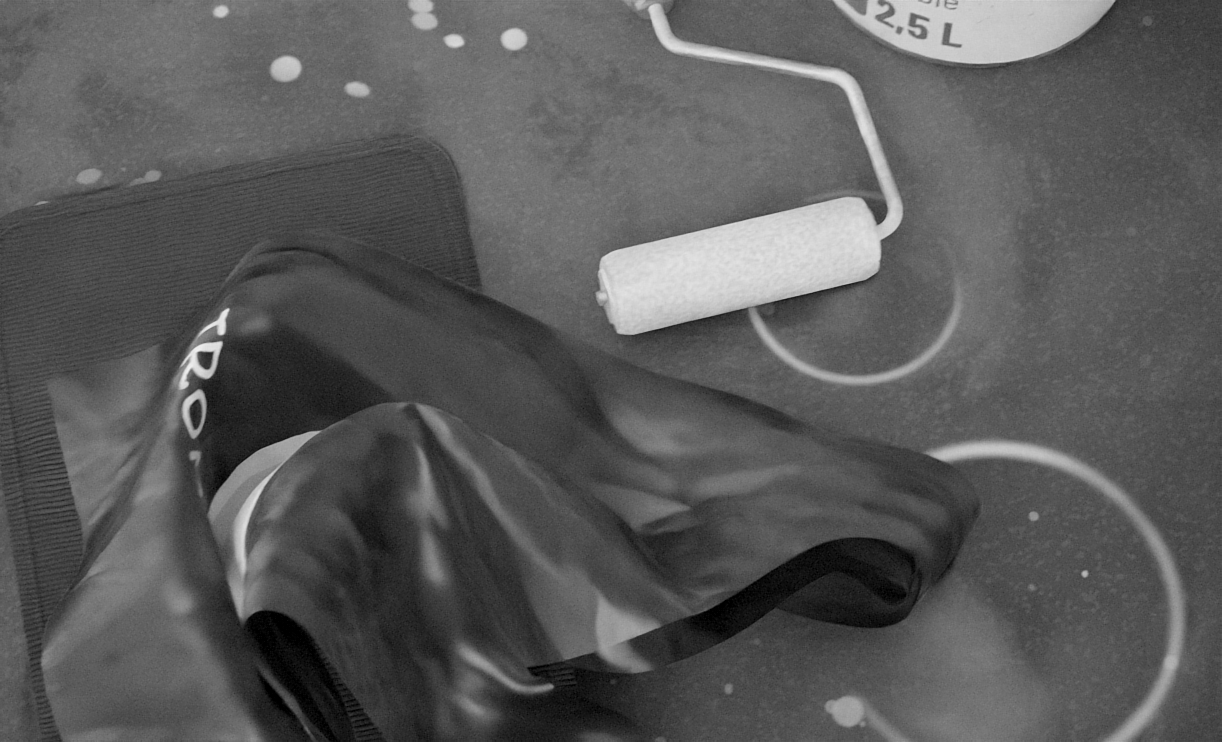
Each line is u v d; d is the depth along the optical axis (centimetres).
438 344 117.5
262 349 114.6
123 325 121.9
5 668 115.5
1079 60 128.5
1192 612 116.7
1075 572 117.5
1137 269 123.7
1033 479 119.3
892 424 120.4
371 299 116.9
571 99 127.5
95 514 116.8
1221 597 117.0
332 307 116.0
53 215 124.3
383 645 109.5
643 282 119.6
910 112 127.2
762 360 121.8
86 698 109.2
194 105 127.3
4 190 125.4
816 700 115.0
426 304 118.3
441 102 127.4
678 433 119.3
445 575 112.3
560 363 120.0
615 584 107.0
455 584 112.4
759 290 120.6
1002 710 114.8
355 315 116.3
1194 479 119.4
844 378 121.3
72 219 124.2
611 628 107.0
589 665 110.0
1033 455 119.8
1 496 118.9
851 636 116.3
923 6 124.8
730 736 114.4
